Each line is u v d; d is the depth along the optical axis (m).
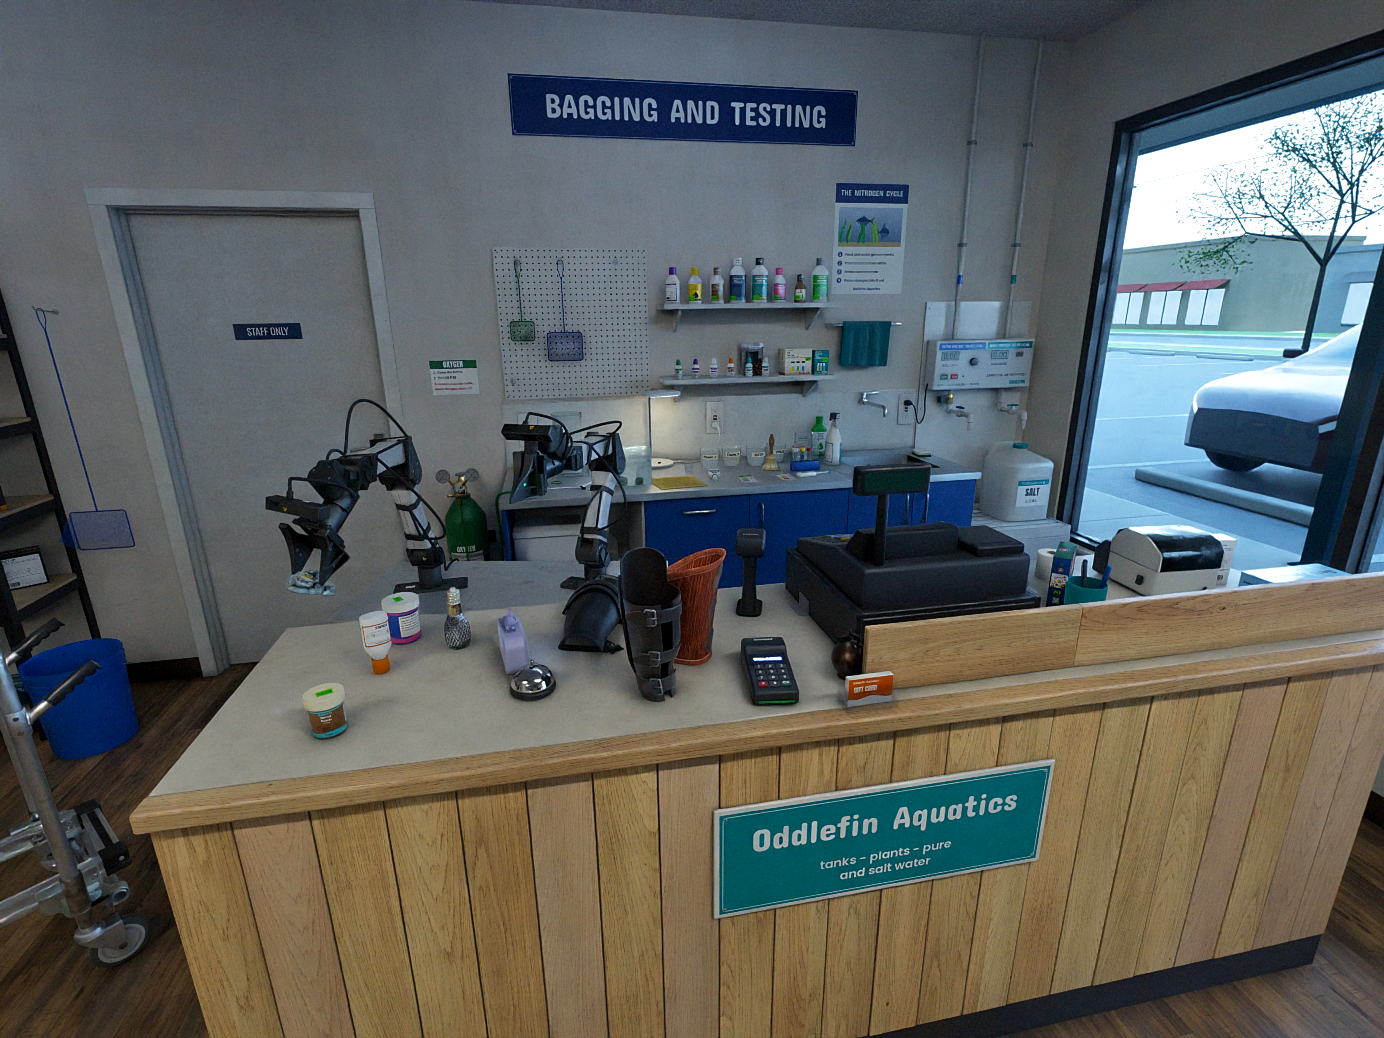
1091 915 1.466
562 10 2.677
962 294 3.331
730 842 1.206
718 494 2.735
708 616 1.321
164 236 2.695
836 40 2.901
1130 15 2.800
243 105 2.564
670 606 1.245
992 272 3.330
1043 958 1.475
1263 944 1.616
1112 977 1.538
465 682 1.304
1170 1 2.622
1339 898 1.870
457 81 2.675
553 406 3.091
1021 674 1.303
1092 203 3.058
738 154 2.952
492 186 2.802
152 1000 1.636
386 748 1.106
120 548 2.912
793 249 3.112
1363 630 1.455
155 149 2.549
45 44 2.404
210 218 2.708
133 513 2.883
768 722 1.161
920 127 3.070
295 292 2.839
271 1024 1.135
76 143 2.498
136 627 3.015
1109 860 1.428
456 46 2.643
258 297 2.817
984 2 2.685
